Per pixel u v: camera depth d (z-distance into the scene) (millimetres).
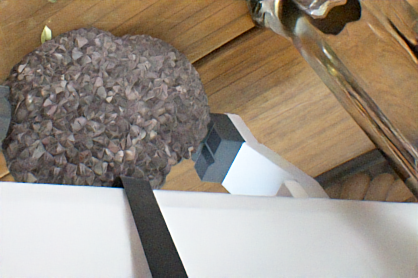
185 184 233
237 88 199
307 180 147
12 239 85
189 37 178
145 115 138
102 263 87
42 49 146
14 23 162
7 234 86
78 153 126
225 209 111
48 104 132
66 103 130
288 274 100
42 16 162
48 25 164
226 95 200
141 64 147
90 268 85
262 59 191
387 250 117
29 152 127
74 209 96
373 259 113
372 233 121
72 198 98
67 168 126
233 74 194
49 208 94
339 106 217
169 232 94
